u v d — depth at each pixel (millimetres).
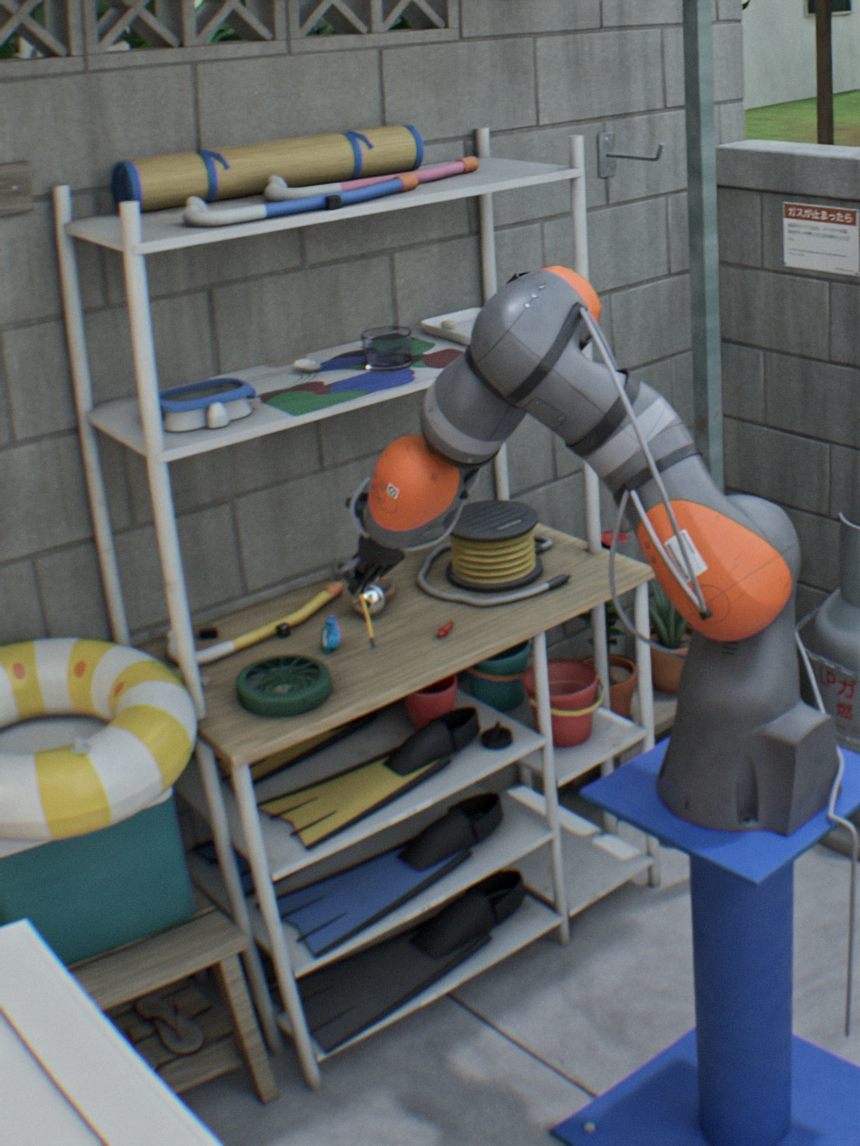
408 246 2562
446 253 2629
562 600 2344
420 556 2538
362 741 2268
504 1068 2001
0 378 1944
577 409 1672
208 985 2163
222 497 2262
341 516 2460
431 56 2573
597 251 2951
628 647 3101
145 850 1792
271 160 2222
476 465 1862
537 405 1675
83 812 1541
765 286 3176
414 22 2637
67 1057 298
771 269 3158
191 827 2207
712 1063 1767
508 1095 1929
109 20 2117
